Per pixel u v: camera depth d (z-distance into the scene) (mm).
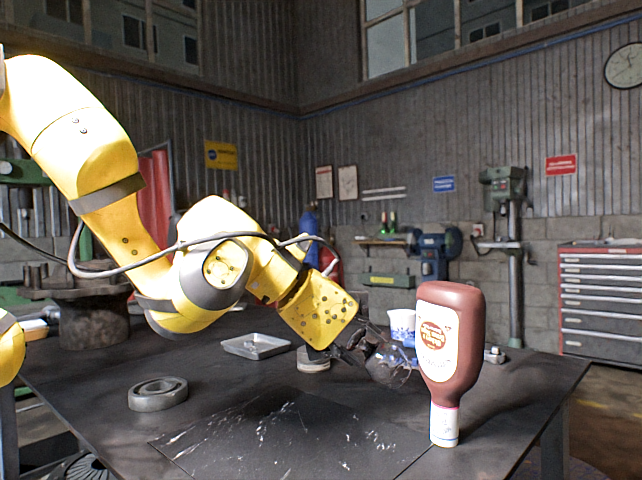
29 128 481
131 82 3900
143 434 667
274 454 590
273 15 5214
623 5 3051
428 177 4295
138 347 1184
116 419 725
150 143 4041
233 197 4589
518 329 3526
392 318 1170
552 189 3500
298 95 5533
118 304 1242
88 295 1109
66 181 500
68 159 484
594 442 2121
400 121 4492
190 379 909
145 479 544
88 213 537
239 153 4815
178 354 1101
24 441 2361
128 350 1157
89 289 1110
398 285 4443
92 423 713
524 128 3628
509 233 3510
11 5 3303
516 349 1033
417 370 911
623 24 3104
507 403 729
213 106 4557
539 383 813
